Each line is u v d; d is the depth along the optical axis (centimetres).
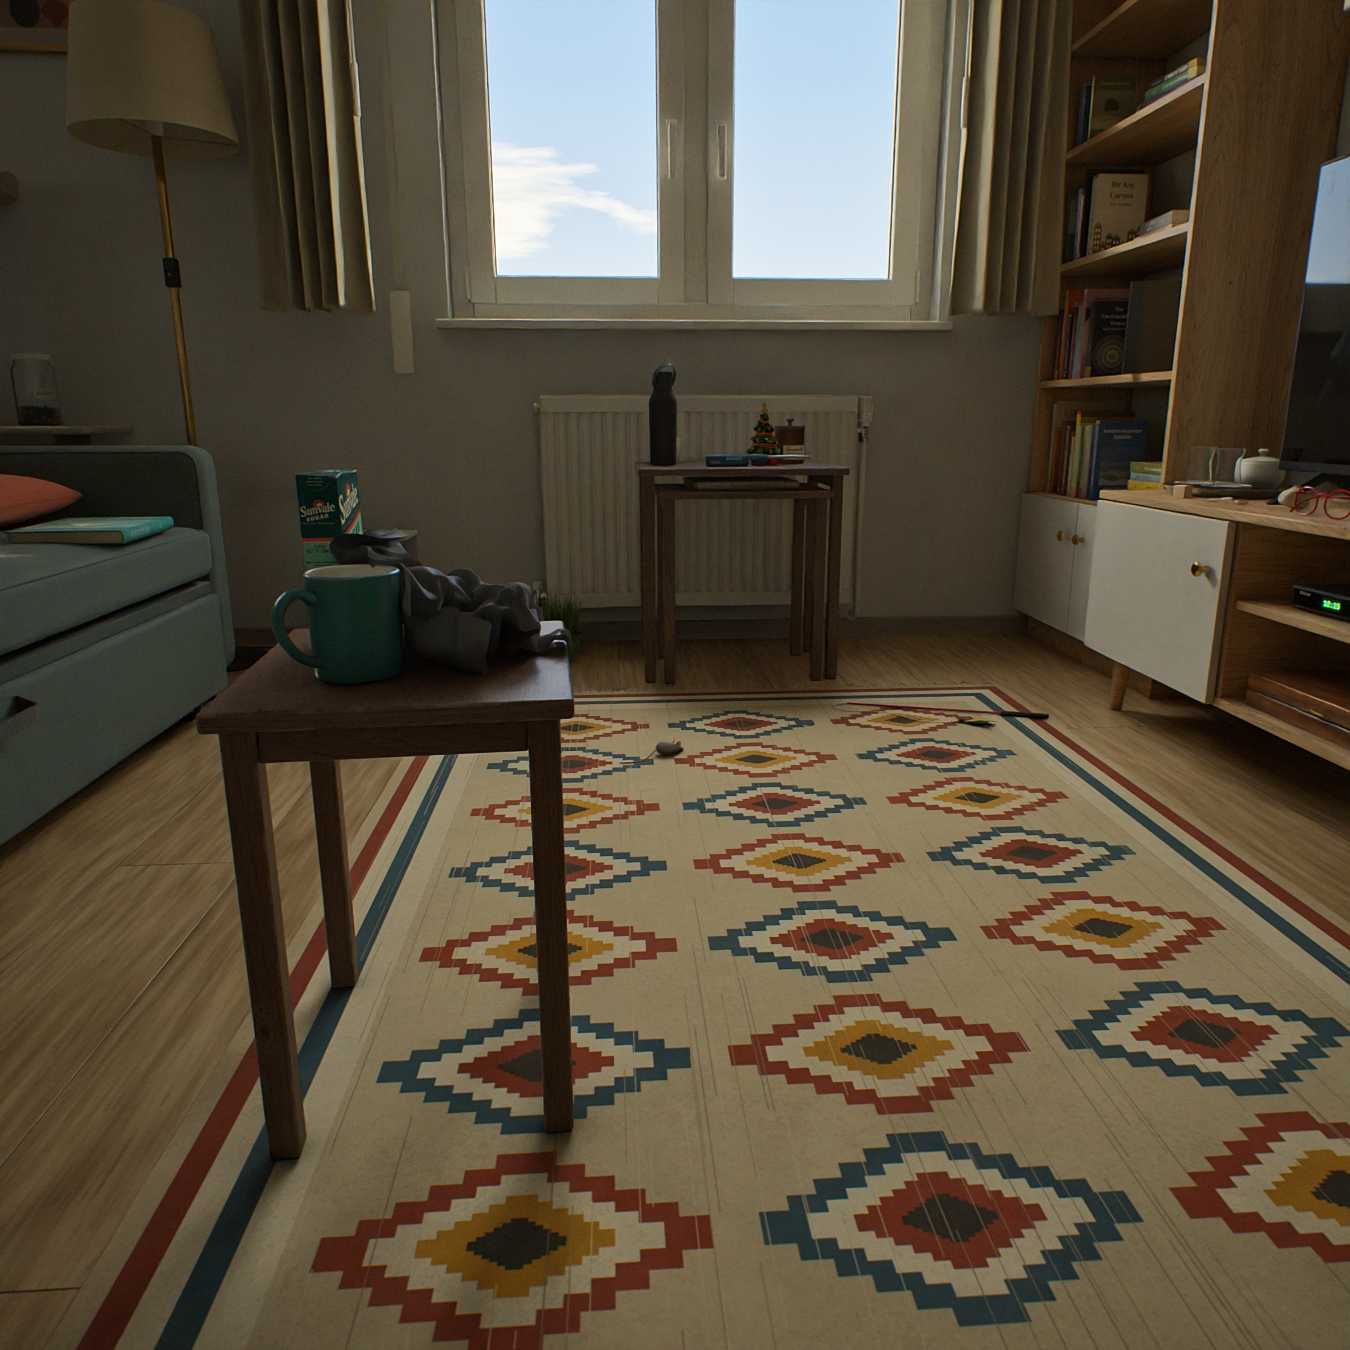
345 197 258.9
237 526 292.0
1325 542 180.3
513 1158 92.3
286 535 293.6
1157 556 202.6
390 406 287.1
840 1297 77.7
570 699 84.2
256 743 82.8
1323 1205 86.7
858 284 294.3
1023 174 264.3
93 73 228.2
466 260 286.6
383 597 87.8
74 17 229.6
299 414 285.8
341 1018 113.8
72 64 231.2
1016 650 294.1
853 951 127.9
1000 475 305.1
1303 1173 90.3
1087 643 233.3
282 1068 89.6
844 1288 78.5
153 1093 102.0
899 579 310.6
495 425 290.5
